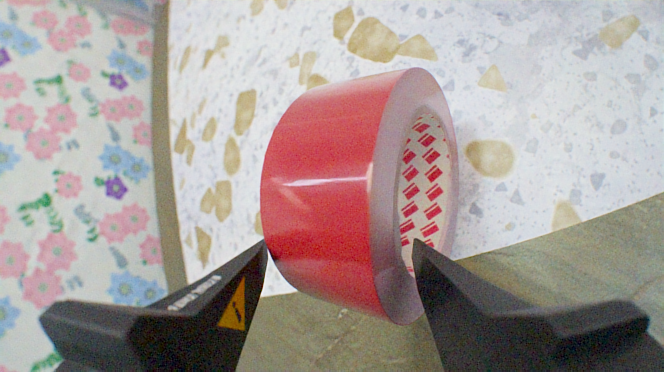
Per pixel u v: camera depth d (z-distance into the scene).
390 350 0.198
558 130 0.140
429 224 0.164
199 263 0.375
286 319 0.267
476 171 0.171
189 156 0.408
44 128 0.373
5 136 0.319
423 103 0.121
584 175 0.130
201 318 0.071
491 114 0.166
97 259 0.383
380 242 0.091
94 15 0.497
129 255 0.426
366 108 0.096
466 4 0.176
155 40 0.589
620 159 0.118
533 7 0.148
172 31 0.516
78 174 0.401
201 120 0.392
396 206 0.100
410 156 0.170
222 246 0.339
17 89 0.347
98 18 0.504
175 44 0.495
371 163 0.086
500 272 0.157
